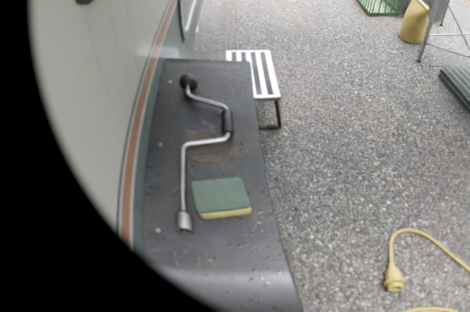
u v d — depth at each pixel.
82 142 0.198
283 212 1.020
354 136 1.526
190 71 0.688
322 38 2.324
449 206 1.196
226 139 0.529
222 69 0.734
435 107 1.864
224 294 0.253
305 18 2.534
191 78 0.612
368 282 0.793
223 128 0.544
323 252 0.890
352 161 1.370
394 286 0.745
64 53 0.195
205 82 0.672
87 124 0.223
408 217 1.119
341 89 1.851
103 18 0.313
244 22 2.262
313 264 0.828
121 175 0.284
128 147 0.344
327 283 0.760
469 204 1.213
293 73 1.880
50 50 0.165
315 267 0.817
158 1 0.637
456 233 1.054
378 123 1.650
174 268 0.250
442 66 2.312
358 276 0.813
